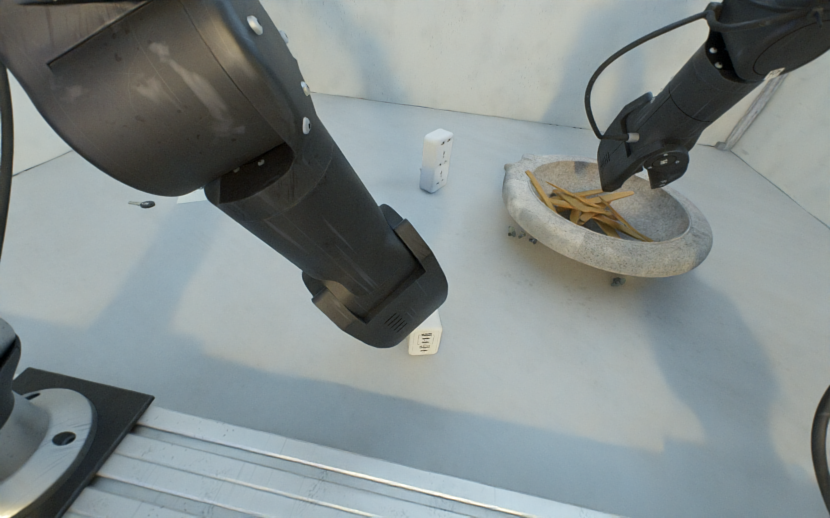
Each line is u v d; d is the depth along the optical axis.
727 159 0.937
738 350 0.445
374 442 0.329
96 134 0.102
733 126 0.965
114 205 0.583
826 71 0.760
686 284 0.535
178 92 0.100
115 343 0.388
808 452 0.352
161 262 0.489
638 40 0.305
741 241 0.638
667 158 0.397
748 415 0.378
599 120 1.018
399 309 0.247
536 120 1.052
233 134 0.115
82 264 0.476
